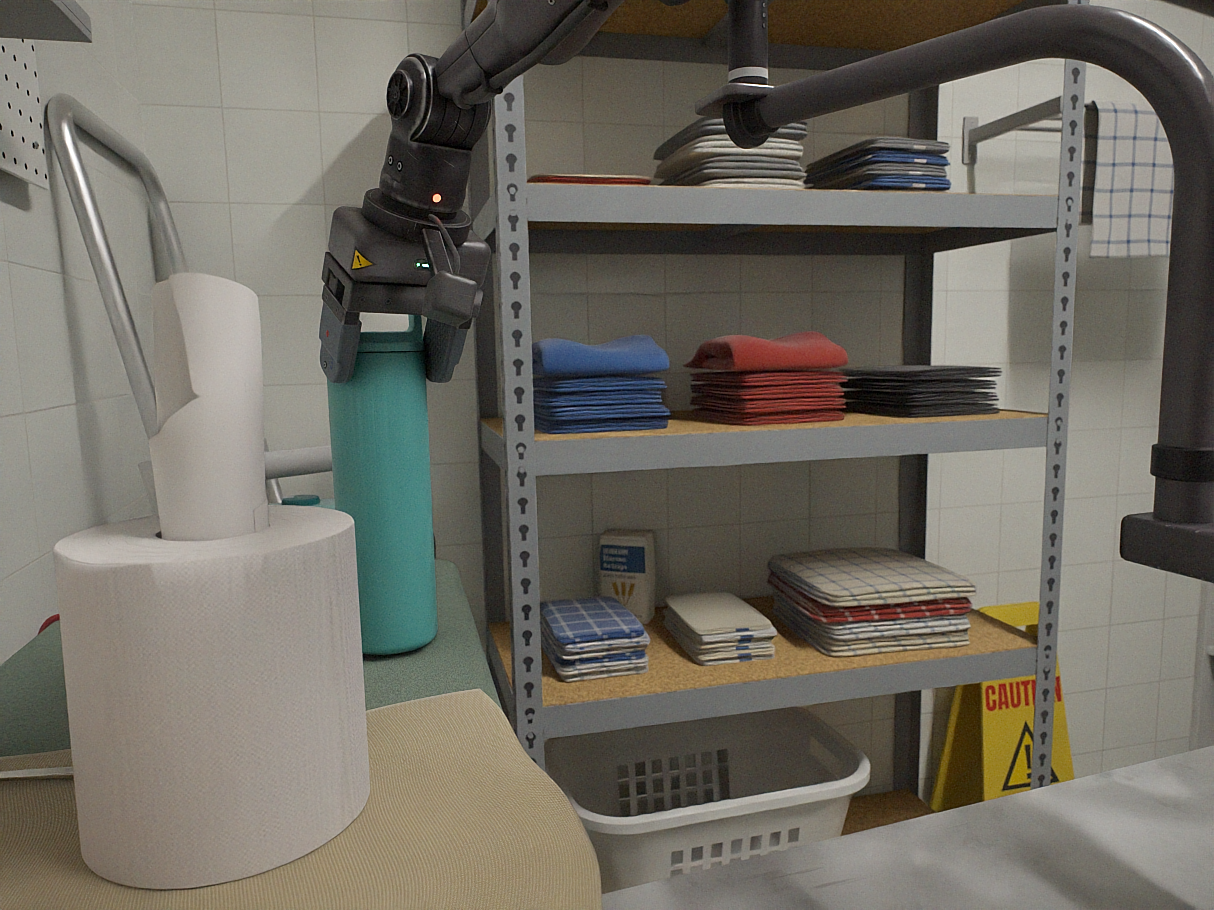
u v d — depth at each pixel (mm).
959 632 1412
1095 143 1535
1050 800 497
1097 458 1879
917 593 1381
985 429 1333
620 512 1631
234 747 364
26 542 855
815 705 1784
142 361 993
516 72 451
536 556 1183
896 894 416
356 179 1447
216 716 359
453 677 595
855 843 459
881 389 1406
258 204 1415
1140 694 1989
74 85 1062
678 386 1628
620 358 1234
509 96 1100
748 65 604
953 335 1756
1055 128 1668
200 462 384
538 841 392
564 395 1233
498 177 1109
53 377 946
